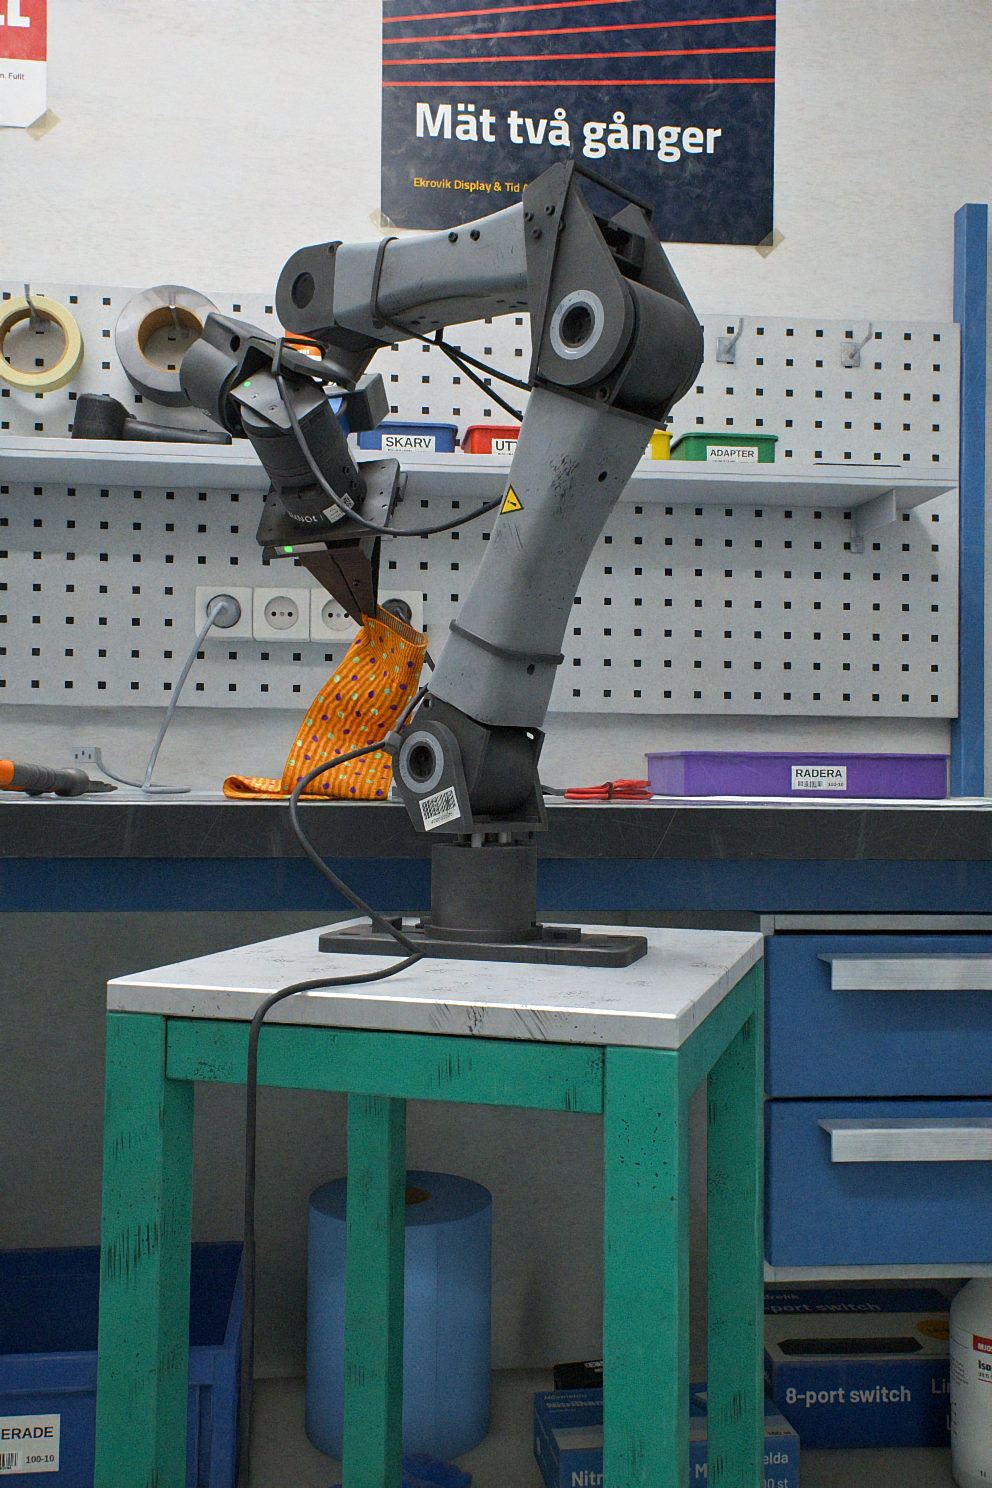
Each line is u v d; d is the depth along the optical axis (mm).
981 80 1812
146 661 1648
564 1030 642
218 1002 696
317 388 953
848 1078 1098
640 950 819
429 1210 1472
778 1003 1094
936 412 1759
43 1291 1548
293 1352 1681
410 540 1685
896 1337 1536
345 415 1040
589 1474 1333
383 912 1705
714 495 1672
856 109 1794
